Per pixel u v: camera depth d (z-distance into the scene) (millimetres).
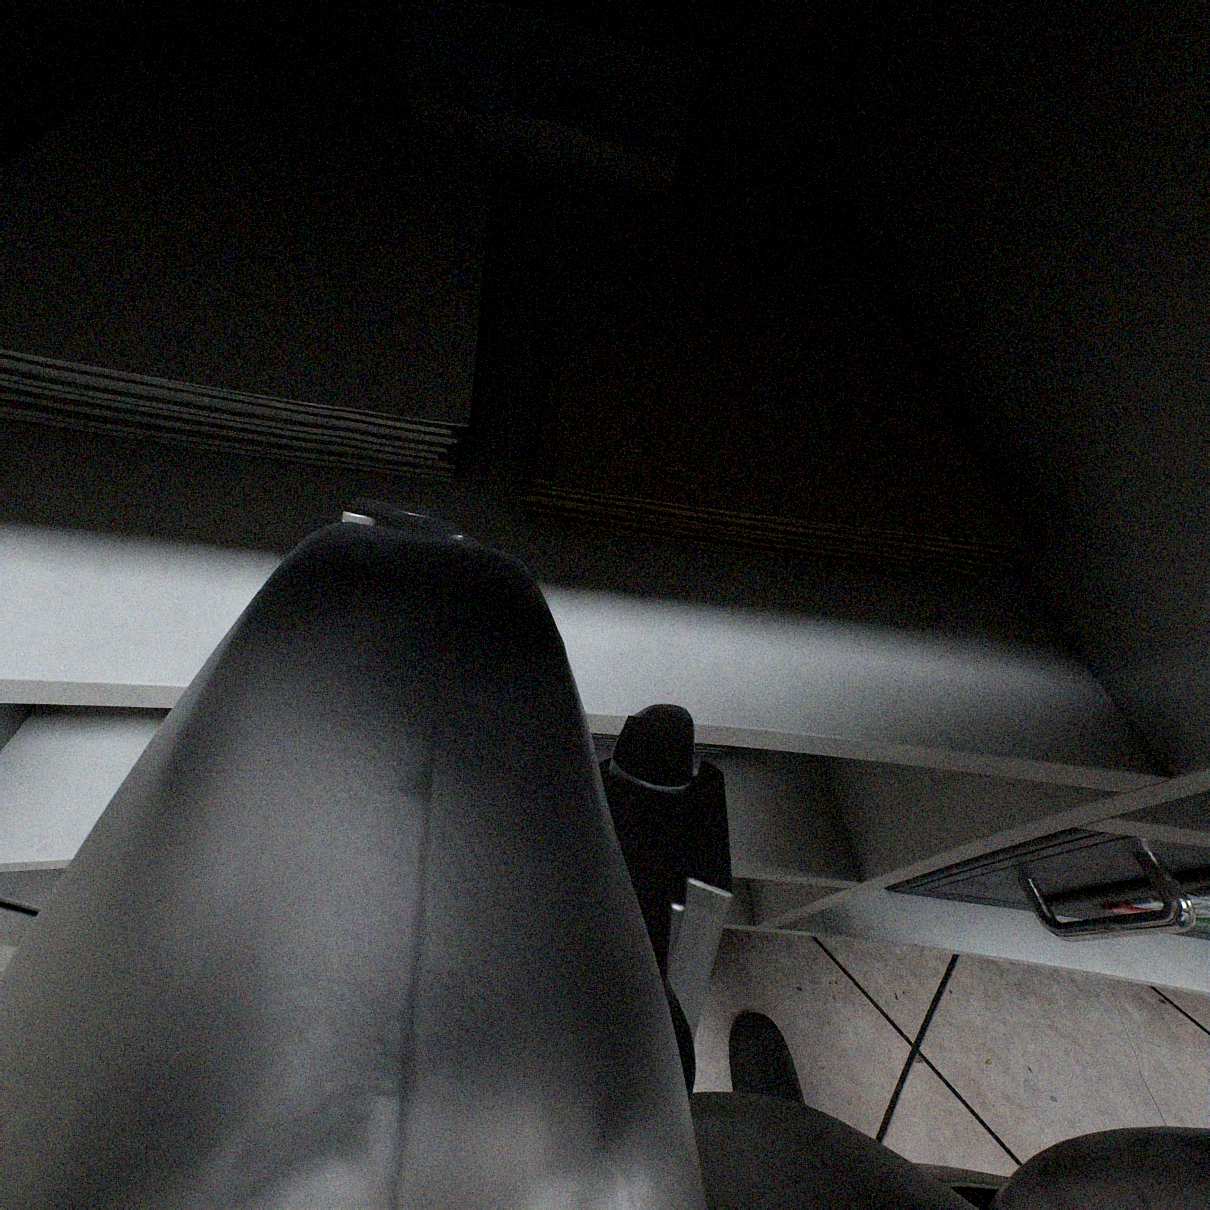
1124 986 828
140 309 258
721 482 268
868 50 562
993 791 314
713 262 414
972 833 325
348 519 105
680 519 265
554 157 510
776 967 753
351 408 245
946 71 446
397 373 266
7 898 406
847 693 243
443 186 391
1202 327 258
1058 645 280
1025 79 374
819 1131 187
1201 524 245
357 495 264
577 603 248
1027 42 379
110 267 270
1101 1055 776
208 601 219
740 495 265
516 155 508
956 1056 741
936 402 344
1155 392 268
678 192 561
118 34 437
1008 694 257
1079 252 314
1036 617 289
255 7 562
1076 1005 802
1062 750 244
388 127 516
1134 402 275
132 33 449
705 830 82
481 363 345
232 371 245
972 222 389
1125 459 274
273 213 327
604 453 267
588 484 252
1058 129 343
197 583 223
